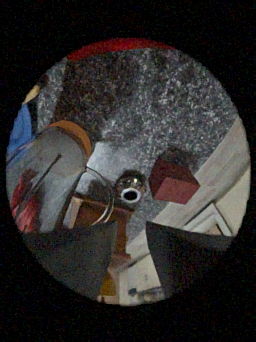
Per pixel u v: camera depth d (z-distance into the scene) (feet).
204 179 4.905
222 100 0.486
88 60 0.389
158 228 0.201
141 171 0.723
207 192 5.451
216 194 5.615
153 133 0.584
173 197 0.629
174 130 0.579
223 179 4.997
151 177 0.703
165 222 6.820
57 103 0.473
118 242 0.746
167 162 0.674
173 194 0.614
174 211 6.187
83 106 0.492
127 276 11.355
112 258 0.646
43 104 0.466
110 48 0.296
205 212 5.802
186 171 0.670
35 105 0.462
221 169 4.624
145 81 0.448
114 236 0.250
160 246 0.187
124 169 0.707
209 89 0.461
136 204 0.913
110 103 0.494
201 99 0.491
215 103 0.498
